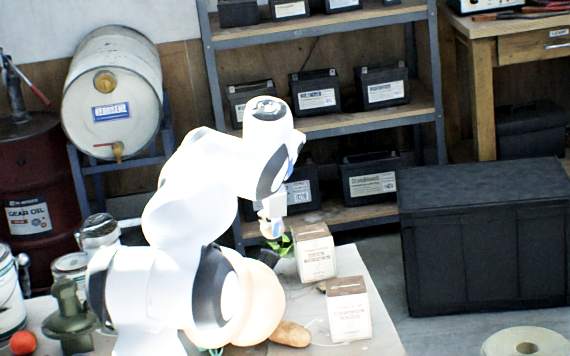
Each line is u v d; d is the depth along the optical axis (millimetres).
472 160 4325
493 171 3675
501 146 4157
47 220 4055
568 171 4094
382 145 4326
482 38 3783
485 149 3949
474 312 3587
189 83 4344
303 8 3891
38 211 4029
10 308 2305
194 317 1367
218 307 1364
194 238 1422
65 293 2163
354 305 2099
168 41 4276
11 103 4135
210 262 1382
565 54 3831
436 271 3532
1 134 4036
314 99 4082
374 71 4045
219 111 3915
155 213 1425
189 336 2054
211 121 4417
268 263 2421
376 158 4195
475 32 3729
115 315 1397
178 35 4272
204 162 1734
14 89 4107
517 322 3492
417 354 3382
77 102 3615
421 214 3451
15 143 3914
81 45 4093
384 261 4032
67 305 2178
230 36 3818
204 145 1736
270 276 2097
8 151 3924
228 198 1513
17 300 2327
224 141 1746
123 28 4134
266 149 1728
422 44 4407
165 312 1375
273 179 1727
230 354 2137
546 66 4515
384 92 4064
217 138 1751
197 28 4271
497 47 3792
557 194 3426
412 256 3515
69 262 2373
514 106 4205
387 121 4019
